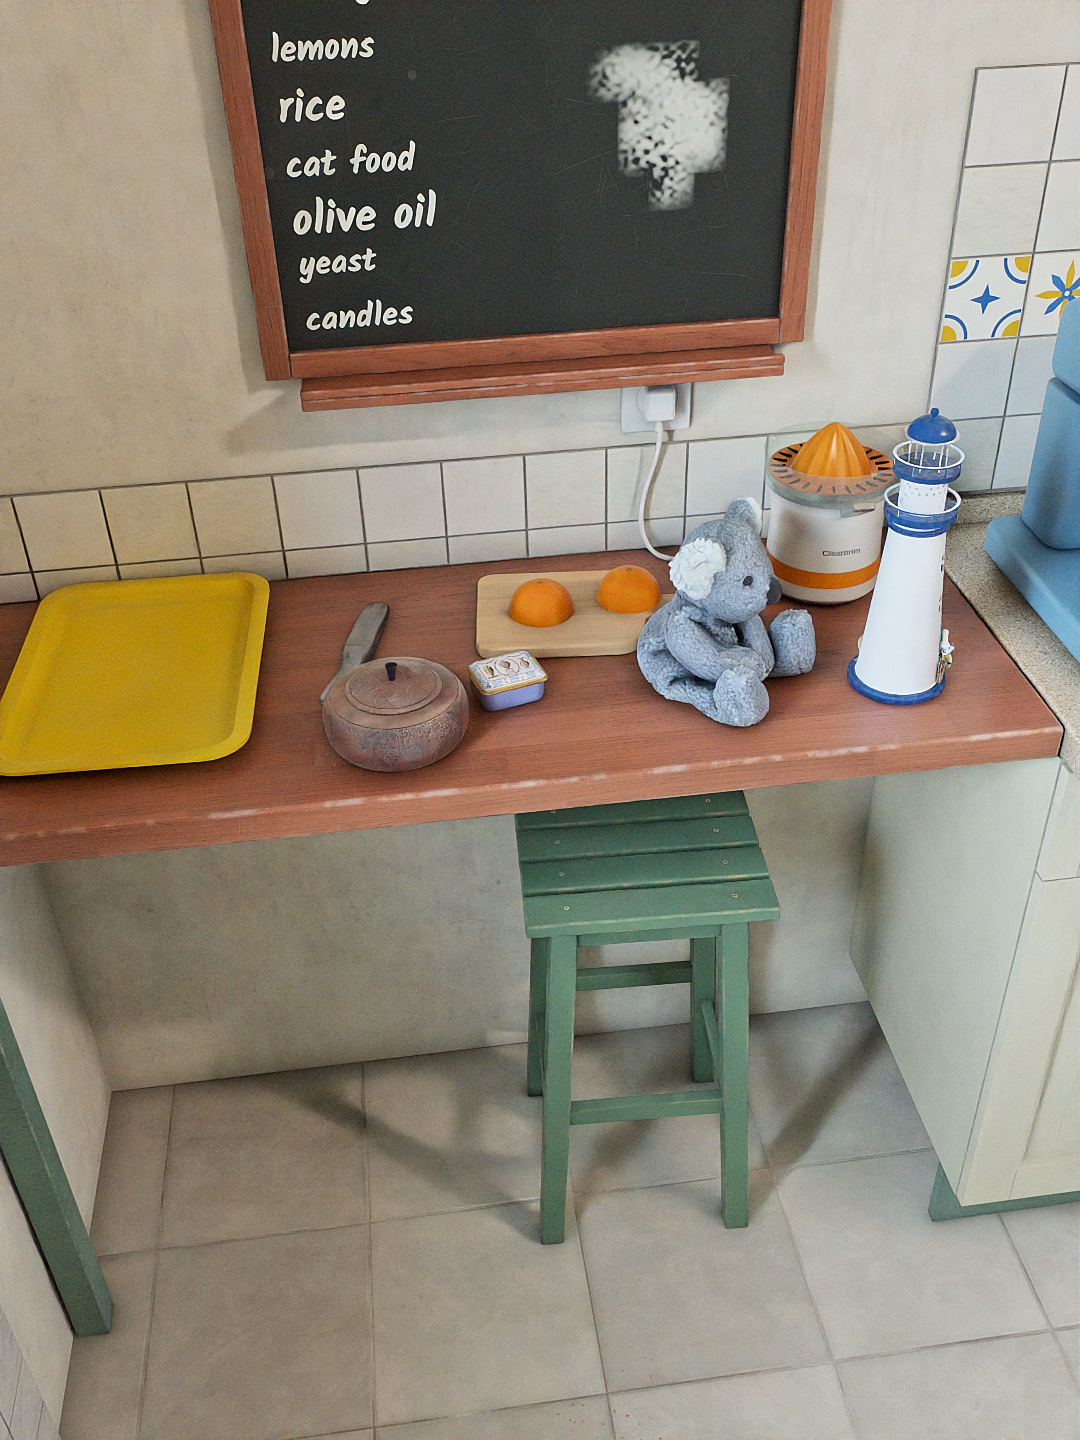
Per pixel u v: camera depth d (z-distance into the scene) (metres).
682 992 2.224
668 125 1.436
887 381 1.651
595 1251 1.927
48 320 1.481
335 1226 1.971
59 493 1.589
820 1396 1.750
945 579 1.647
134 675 1.516
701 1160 2.046
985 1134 1.744
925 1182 2.004
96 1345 1.833
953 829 1.726
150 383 1.535
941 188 1.525
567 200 1.468
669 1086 2.160
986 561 1.680
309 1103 2.153
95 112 1.370
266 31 1.338
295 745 1.407
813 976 2.243
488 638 1.536
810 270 1.560
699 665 1.411
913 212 1.537
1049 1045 1.657
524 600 1.552
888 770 1.397
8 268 1.445
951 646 1.428
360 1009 2.150
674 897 1.613
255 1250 1.943
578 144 1.436
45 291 1.463
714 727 1.412
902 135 1.486
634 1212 1.977
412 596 1.649
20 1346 1.627
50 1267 1.747
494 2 1.349
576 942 1.636
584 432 1.638
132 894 1.956
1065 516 1.582
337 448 1.608
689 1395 1.755
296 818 1.332
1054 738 1.401
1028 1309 1.838
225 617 1.613
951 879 1.749
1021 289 1.598
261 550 1.663
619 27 1.377
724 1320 1.837
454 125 1.410
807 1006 2.284
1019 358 1.648
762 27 1.395
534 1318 1.847
